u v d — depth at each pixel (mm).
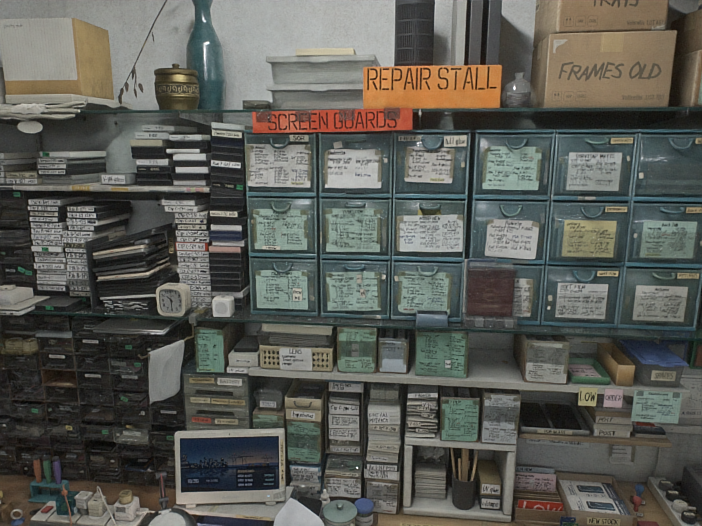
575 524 1461
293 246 1506
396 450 1591
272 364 1576
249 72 1667
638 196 1380
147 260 1581
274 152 1458
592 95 1315
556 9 1298
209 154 1552
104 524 1534
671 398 1450
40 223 1639
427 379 1522
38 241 1652
